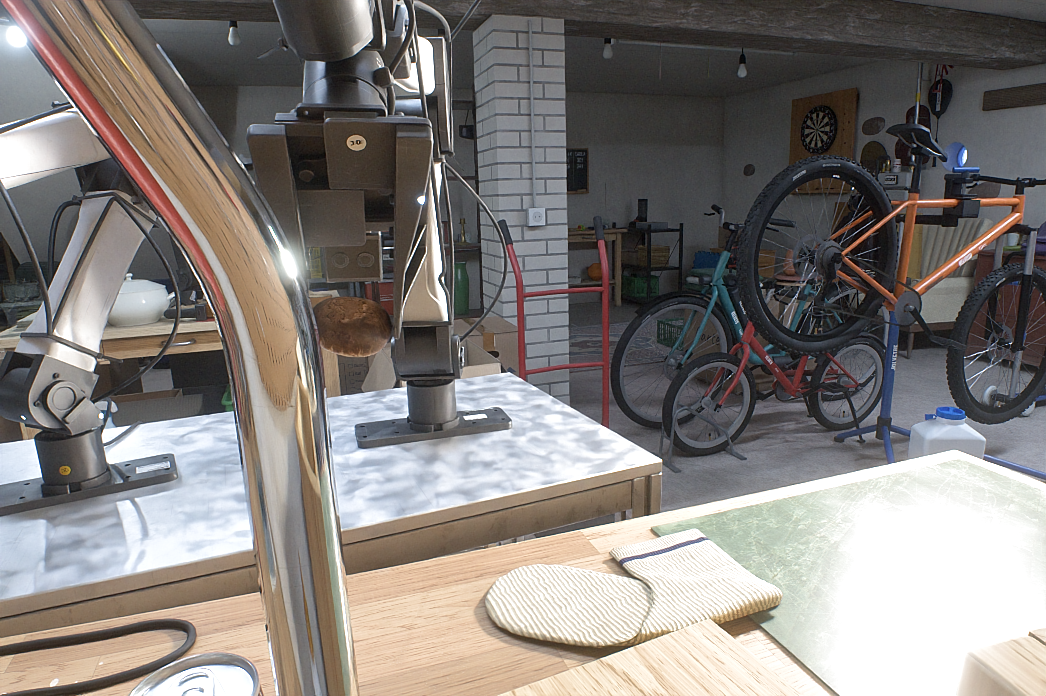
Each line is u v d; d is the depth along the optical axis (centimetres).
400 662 44.9
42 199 458.4
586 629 46.7
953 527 59.7
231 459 77.9
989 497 65.2
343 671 10.1
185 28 394.3
